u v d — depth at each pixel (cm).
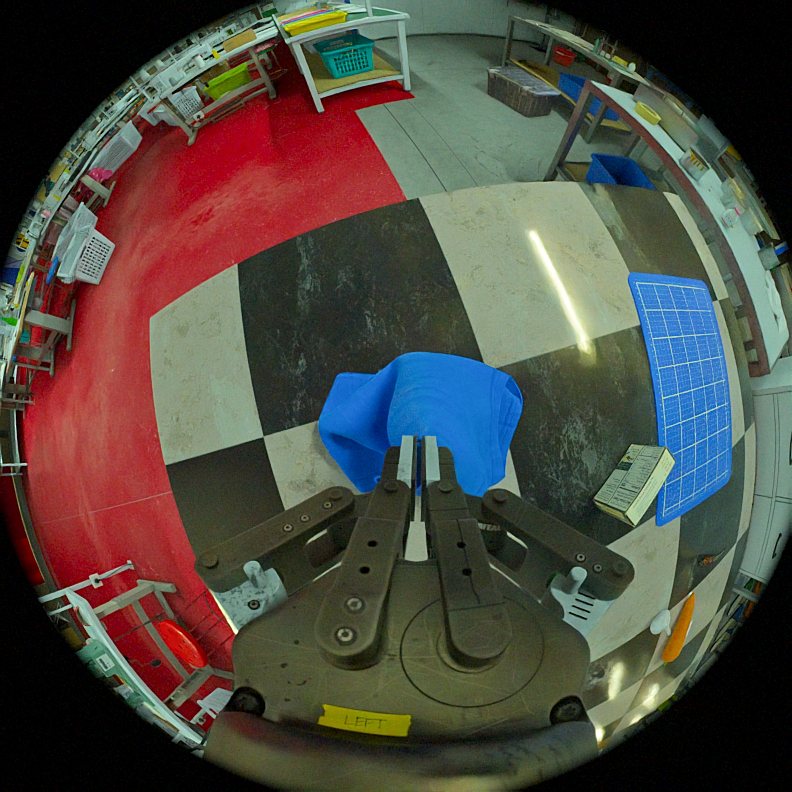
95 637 41.5
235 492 39.6
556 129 119.4
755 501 38.7
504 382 35.9
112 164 157.1
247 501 39.3
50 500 139.5
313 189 126.0
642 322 36.1
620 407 35.9
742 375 32.5
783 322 27.9
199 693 108.4
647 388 35.6
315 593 5.9
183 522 40.1
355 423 34.5
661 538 32.9
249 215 128.3
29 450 154.2
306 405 39.6
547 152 118.2
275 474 39.3
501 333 38.2
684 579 30.7
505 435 36.3
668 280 36.0
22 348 93.5
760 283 31.2
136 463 123.9
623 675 28.9
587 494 35.4
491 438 34.7
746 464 30.5
